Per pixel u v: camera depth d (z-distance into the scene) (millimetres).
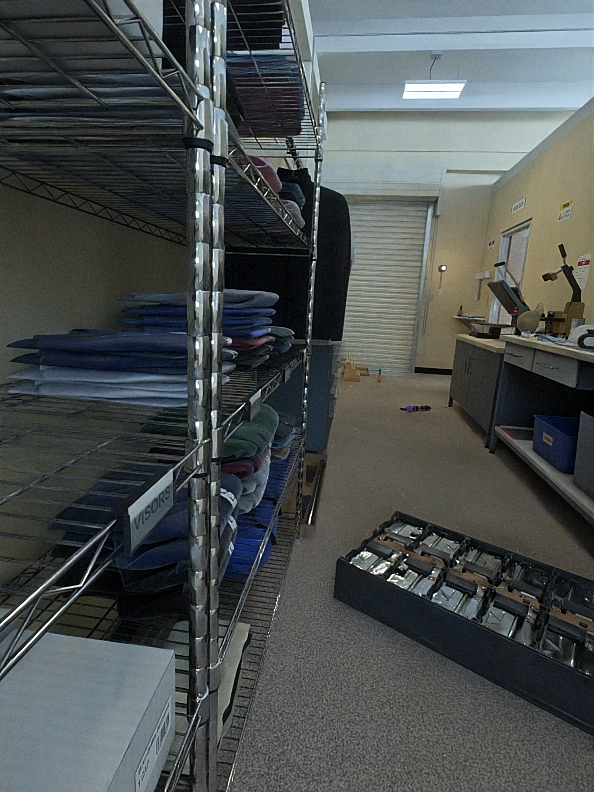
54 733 414
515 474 2874
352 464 2901
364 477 2695
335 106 5705
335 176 6157
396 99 5622
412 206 6457
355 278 6779
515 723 1138
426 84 4286
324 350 2769
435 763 1028
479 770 1017
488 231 6322
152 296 991
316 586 1643
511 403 3279
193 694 597
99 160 669
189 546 550
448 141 6095
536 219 4609
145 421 588
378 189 6116
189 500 535
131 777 421
